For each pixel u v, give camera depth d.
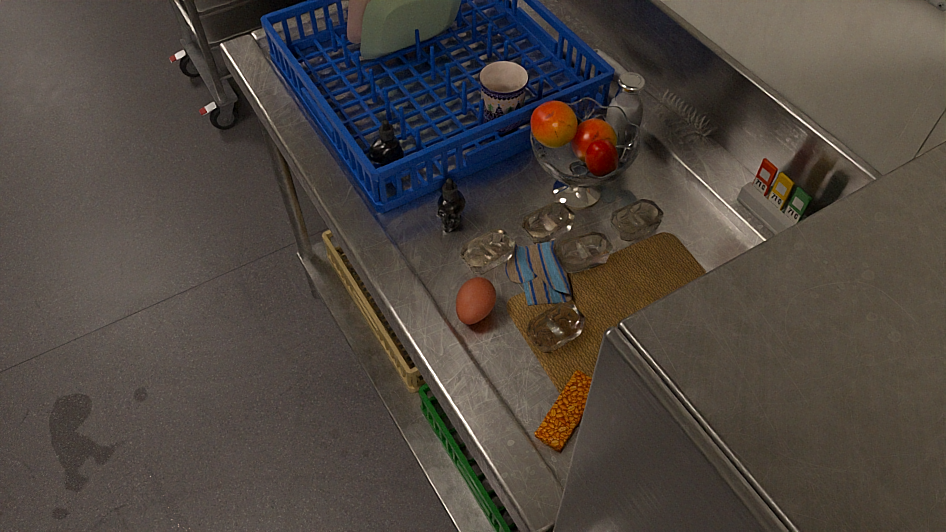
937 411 0.524
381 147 1.315
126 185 2.549
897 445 0.509
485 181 1.362
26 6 3.157
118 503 1.901
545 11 1.500
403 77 1.534
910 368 0.544
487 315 1.190
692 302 0.579
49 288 2.296
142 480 1.936
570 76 1.517
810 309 0.574
